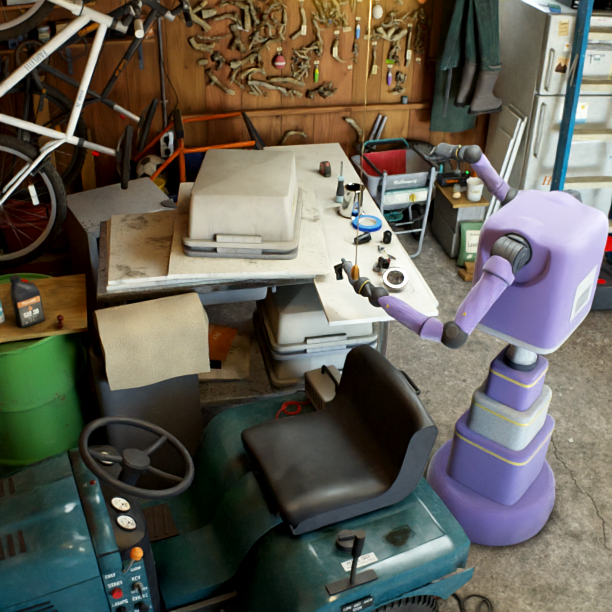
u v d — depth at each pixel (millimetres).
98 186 5175
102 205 3807
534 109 4738
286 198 2831
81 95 3075
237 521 2556
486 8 4491
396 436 2447
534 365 2906
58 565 2035
